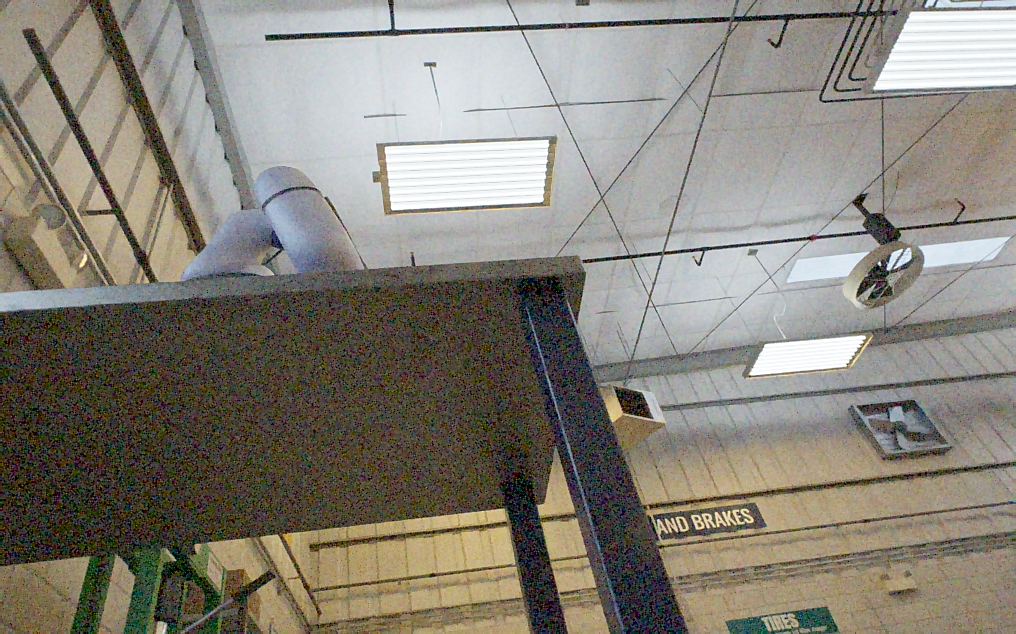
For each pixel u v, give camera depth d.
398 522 8.340
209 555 2.753
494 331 0.726
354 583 7.629
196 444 0.802
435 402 0.810
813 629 7.595
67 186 2.999
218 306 0.637
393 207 5.508
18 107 2.669
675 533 8.365
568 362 0.615
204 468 0.844
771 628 7.583
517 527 0.975
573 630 7.482
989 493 8.978
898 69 5.250
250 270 1.060
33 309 0.608
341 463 0.883
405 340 0.715
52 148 2.953
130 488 0.853
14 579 2.304
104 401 0.717
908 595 7.932
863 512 8.693
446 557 8.022
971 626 7.703
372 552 8.049
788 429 9.595
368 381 0.759
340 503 0.964
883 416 9.803
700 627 7.566
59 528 0.901
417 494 0.978
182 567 2.545
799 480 8.997
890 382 10.321
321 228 0.938
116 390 0.707
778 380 10.263
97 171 3.023
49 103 2.920
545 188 5.602
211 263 1.055
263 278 0.650
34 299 0.617
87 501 0.861
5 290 2.446
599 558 0.484
